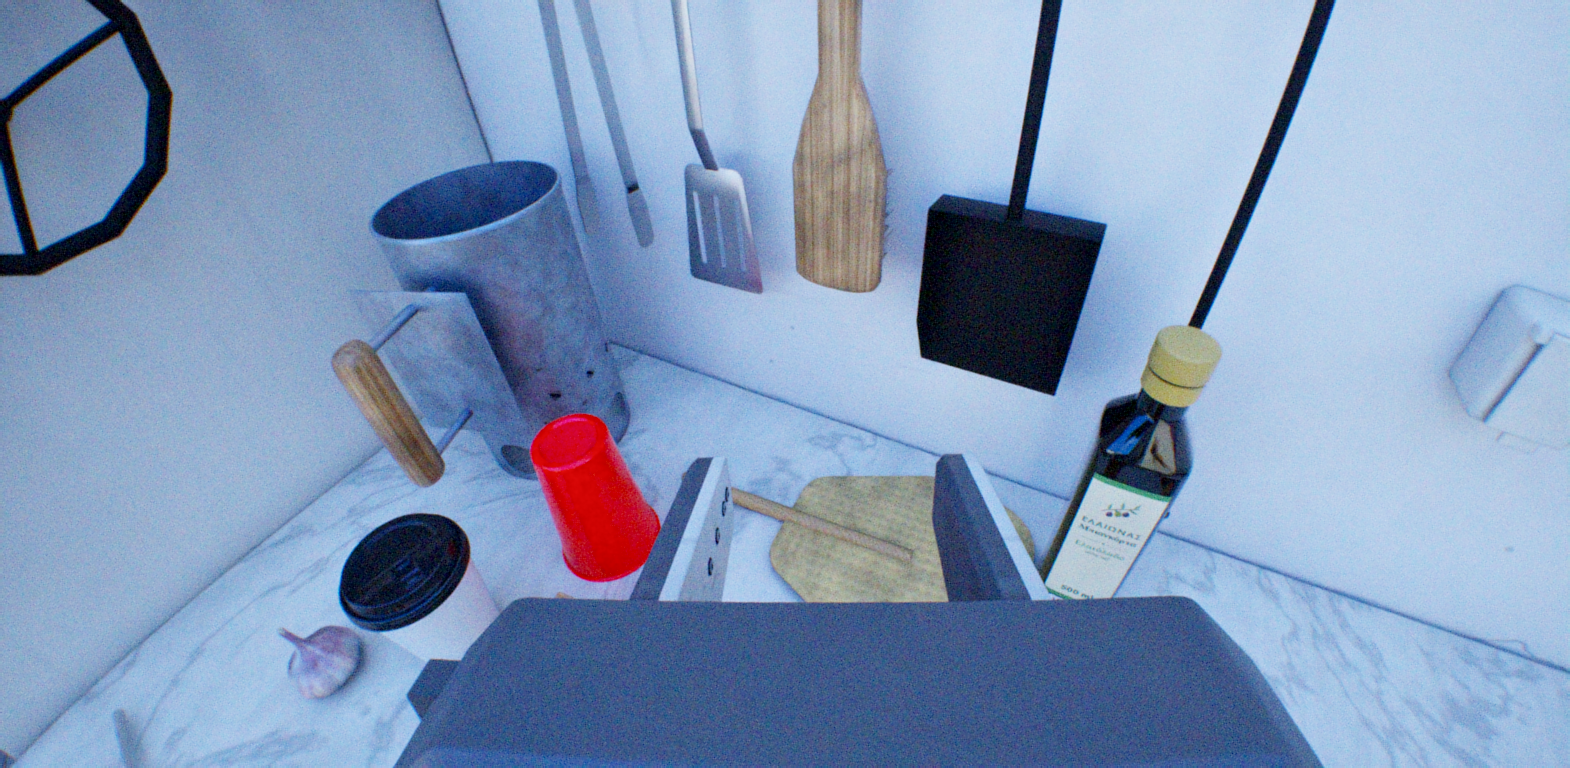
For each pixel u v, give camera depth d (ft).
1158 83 1.069
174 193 1.410
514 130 2.096
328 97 1.682
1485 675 1.249
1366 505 1.321
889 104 1.369
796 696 0.206
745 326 2.105
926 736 0.189
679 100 1.661
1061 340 1.375
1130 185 1.207
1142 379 1.091
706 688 0.211
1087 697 0.197
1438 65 0.816
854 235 1.385
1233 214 1.133
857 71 1.187
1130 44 1.055
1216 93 1.028
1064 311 1.334
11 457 1.208
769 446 2.055
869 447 2.022
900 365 1.846
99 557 1.440
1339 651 1.363
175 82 1.334
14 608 1.254
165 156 1.241
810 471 1.958
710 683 0.213
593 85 1.784
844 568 1.637
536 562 1.749
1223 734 0.179
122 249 1.339
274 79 1.539
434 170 2.057
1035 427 1.721
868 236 1.372
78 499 1.369
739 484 1.935
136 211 1.223
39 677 1.326
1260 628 1.436
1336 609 1.447
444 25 1.946
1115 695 0.197
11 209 1.099
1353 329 1.128
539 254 1.568
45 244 1.184
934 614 0.236
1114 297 1.370
